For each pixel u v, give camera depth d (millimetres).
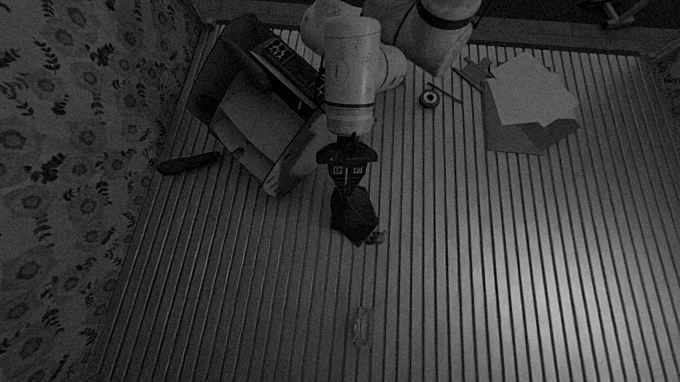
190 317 694
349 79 401
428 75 934
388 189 805
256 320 694
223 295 712
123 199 718
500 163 834
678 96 881
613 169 830
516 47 978
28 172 503
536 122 869
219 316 699
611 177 822
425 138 859
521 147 846
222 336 681
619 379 659
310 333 685
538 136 856
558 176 822
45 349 562
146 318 693
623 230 772
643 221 780
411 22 667
